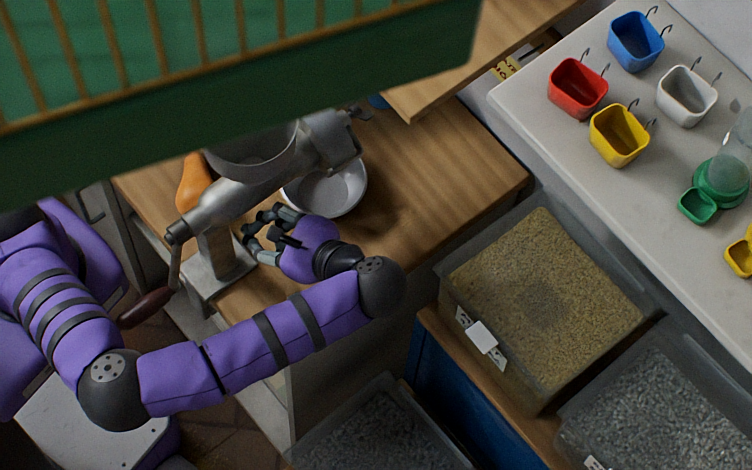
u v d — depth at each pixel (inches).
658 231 48.05
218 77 15.17
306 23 15.49
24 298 59.30
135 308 66.28
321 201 71.51
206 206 62.16
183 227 61.92
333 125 63.10
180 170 72.03
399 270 57.02
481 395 70.92
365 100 74.57
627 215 48.29
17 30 15.26
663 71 51.16
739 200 48.40
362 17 15.42
